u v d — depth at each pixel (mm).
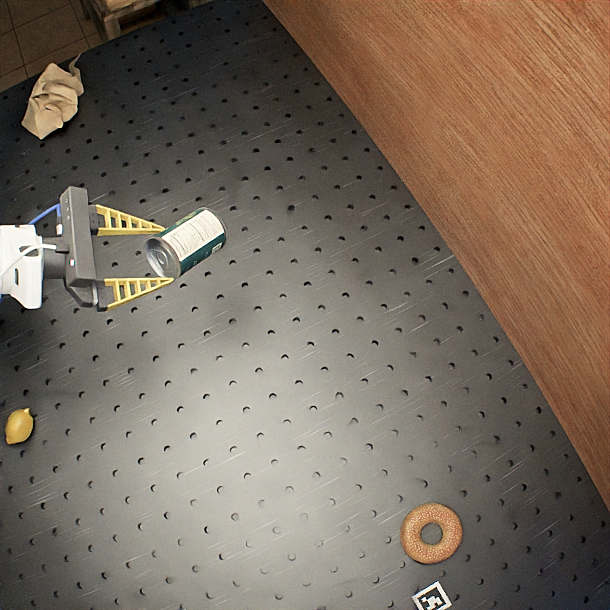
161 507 927
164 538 907
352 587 877
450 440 970
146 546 901
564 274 796
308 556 898
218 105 1235
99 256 1100
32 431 971
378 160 1181
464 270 1089
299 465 957
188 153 1188
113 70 1282
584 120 619
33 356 1024
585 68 575
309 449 967
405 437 973
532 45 637
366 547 903
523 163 774
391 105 1052
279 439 973
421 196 1117
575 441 946
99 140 1204
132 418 985
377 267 1091
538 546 893
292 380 1012
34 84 1274
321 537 911
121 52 1305
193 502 943
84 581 873
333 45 1145
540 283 866
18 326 1046
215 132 1207
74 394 999
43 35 2513
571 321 826
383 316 1055
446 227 1080
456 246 1077
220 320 1052
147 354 1028
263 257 1099
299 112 1227
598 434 866
